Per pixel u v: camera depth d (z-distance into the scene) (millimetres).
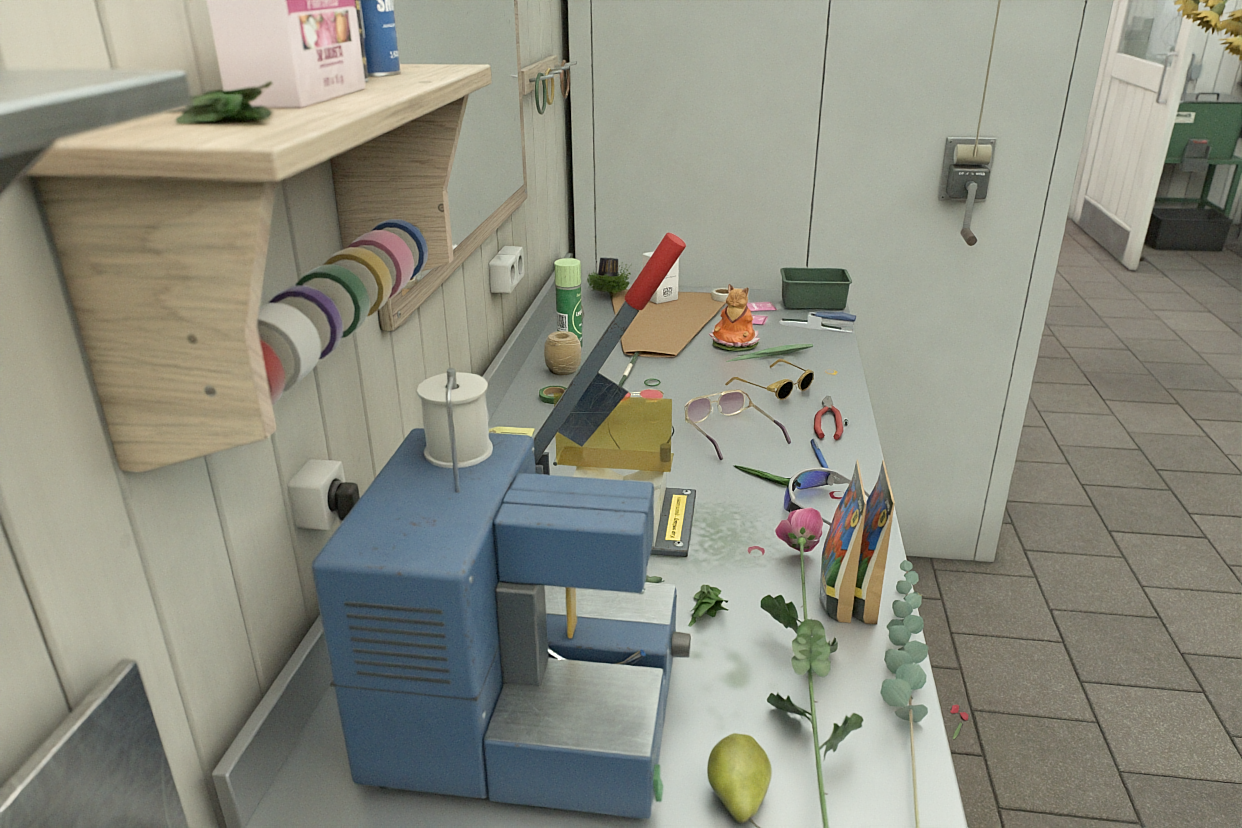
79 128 434
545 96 2052
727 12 2281
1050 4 2172
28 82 463
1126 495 3217
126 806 757
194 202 658
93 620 756
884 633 1206
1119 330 4625
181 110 721
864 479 1560
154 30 789
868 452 1645
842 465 1603
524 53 2016
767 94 2353
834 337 2141
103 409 751
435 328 1544
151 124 708
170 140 644
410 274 1048
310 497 1072
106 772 730
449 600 840
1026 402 2619
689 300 2372
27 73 501
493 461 1012
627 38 2342
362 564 843
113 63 746
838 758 1019
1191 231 5787
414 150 1106
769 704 1093
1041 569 2834
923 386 2643
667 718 1074
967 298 2511
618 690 974
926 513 2825
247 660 1005
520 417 1782
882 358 2623
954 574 2815
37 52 664
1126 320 4748
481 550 874
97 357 729
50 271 688
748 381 1924
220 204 655
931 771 1001
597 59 2375
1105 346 4436
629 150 2466
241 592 985
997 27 2210
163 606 850
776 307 2327
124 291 699
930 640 2546
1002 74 2253
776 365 1997
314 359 826
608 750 900
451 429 920
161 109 493
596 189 2526
